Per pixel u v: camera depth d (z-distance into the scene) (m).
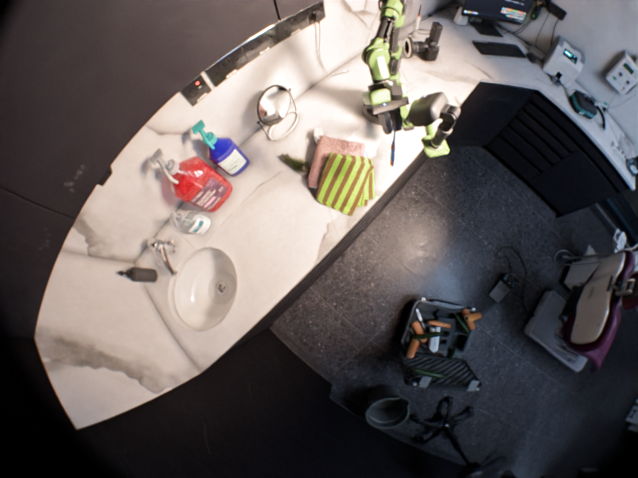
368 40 1.116
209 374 0.582
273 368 0.951
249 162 0.894
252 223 0.801
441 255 1.640
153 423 0.202
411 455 0.776
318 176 0.815
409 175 1.506
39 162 0.104
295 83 0.950
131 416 0.165
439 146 0.532
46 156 0.114
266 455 0.354
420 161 1.481
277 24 0.647
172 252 0.737
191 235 0.776
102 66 0.145
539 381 1.086
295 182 0.864
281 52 0.765
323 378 1.191
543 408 0.926
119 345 0.335
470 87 1.061
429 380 0.859
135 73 0.195
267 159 0.904
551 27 1.050
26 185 0.087
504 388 1.125
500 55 1.190
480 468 0.382
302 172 0.879
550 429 0.755
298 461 0.393
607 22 0.655
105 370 0.215
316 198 0.823
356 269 1.615
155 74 0.223
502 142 1.719
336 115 0.983
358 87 1.048
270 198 0.839
